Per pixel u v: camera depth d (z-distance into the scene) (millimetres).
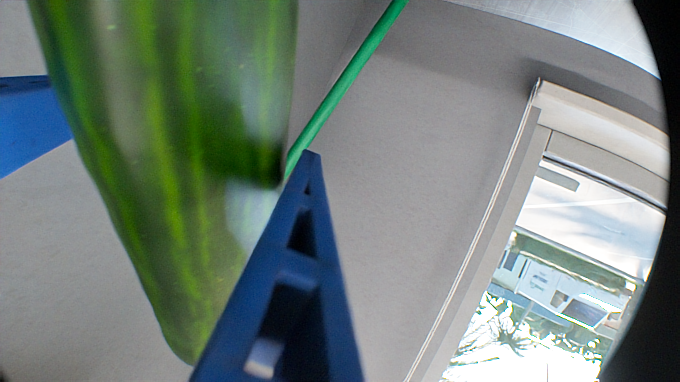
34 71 195
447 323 540
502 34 580
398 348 558
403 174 602
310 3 482
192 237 56
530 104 503
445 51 610
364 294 591
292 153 473
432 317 549
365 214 612
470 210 557
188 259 60
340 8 585
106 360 373
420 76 618
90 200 275
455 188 570
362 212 615
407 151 606
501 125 560
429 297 556
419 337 550
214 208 54
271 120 52
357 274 601
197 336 82
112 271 332
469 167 567
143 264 61
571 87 529
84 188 265
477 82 583
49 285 264
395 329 565
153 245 55
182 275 62
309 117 662
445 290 549
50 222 246
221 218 57
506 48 574
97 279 316
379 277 588
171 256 58
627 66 497
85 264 295
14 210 215
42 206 235
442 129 592
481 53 588
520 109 553
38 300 257
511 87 563
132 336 406
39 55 193
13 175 206
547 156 611
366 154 629
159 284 65
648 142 438
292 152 473
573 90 527
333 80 673
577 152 571
